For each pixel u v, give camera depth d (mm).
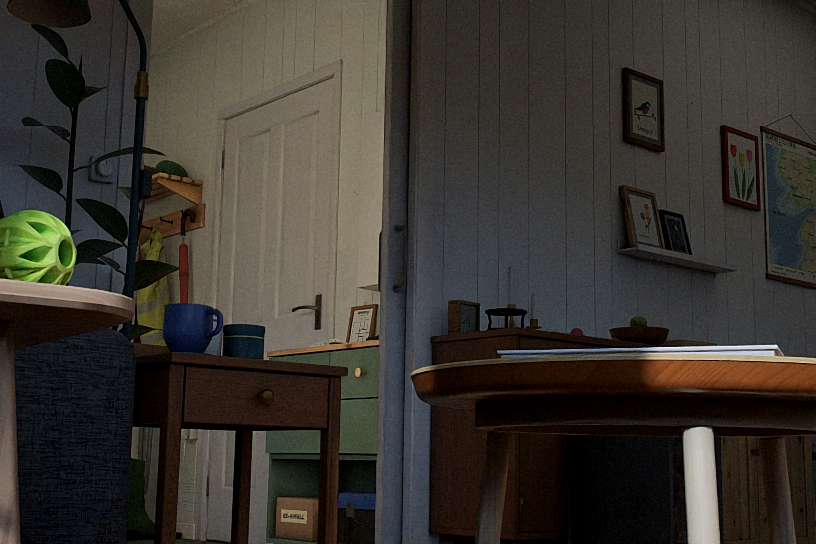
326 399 2116
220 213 5567
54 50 2954
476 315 3706
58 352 1773
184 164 5911
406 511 3557
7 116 2850
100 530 1781
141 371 2003
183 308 1977
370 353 3908
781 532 1128
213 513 5278
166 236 5923
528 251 4047
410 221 3720
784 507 1130
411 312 3658
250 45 5549
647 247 4327
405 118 3790
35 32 2925
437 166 3802
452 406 1120
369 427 3862
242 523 2310
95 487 1783
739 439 4108
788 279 5126
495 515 1128
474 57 3981
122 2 2431
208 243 5620
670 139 4687
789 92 5355
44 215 928
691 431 904
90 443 1786
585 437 3335
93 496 1779
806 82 5470
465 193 3873
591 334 4215
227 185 5554
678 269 4617
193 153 5852
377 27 4771
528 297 4019
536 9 4230
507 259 3969
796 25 5472
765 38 5271
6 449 871
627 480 3074
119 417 1828
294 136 5161
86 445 1782
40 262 912
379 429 3592
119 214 2660
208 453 5368
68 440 1763
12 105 2862
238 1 5630
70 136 2954
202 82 5873
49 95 2930
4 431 873
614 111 4464
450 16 3927
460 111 3904
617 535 3107
